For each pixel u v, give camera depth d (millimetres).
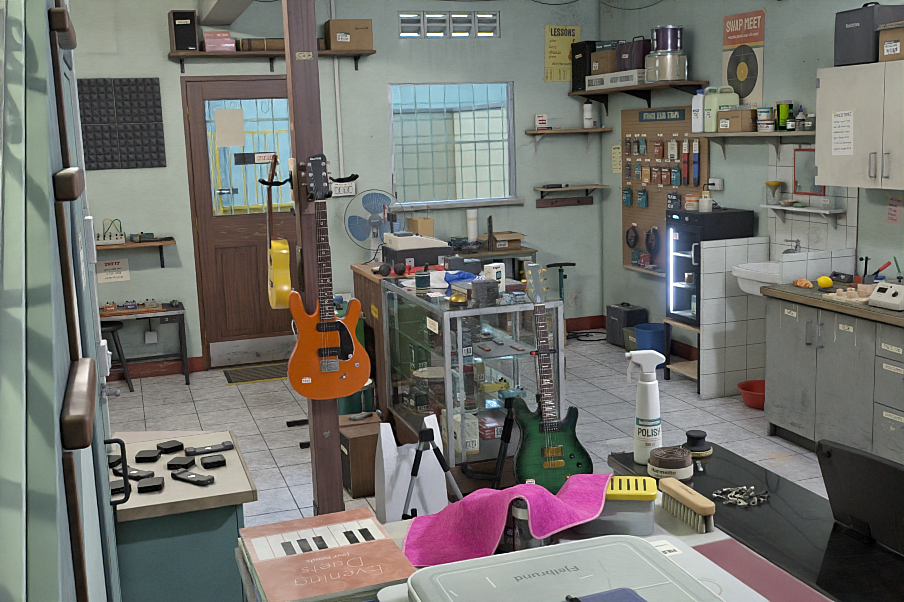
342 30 6884
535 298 3999
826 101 4917
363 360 3973
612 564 1383
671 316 6311
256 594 1494
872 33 4667
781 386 5040
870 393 4432
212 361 7169
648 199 7231
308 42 3873
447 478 4323
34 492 701
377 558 1545
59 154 1098
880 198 5056
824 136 4953
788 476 4616
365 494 4555
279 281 3938
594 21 7744
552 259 7920
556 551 1432
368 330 5517
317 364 3914
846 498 1690
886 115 4544
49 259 851
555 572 1365
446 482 4343
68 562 727
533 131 7533
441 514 1793
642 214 7333
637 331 6751
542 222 7846
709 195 6051
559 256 7936
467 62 7461
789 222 5749
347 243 7364
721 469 2036
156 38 6734
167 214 6921
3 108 970
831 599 1478
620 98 7541
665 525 1731
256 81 6988
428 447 4279
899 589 1493
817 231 5524
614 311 7450
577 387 6329
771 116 5738
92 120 6665
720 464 2066
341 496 4186
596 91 7256
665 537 1578
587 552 1425
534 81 7655
